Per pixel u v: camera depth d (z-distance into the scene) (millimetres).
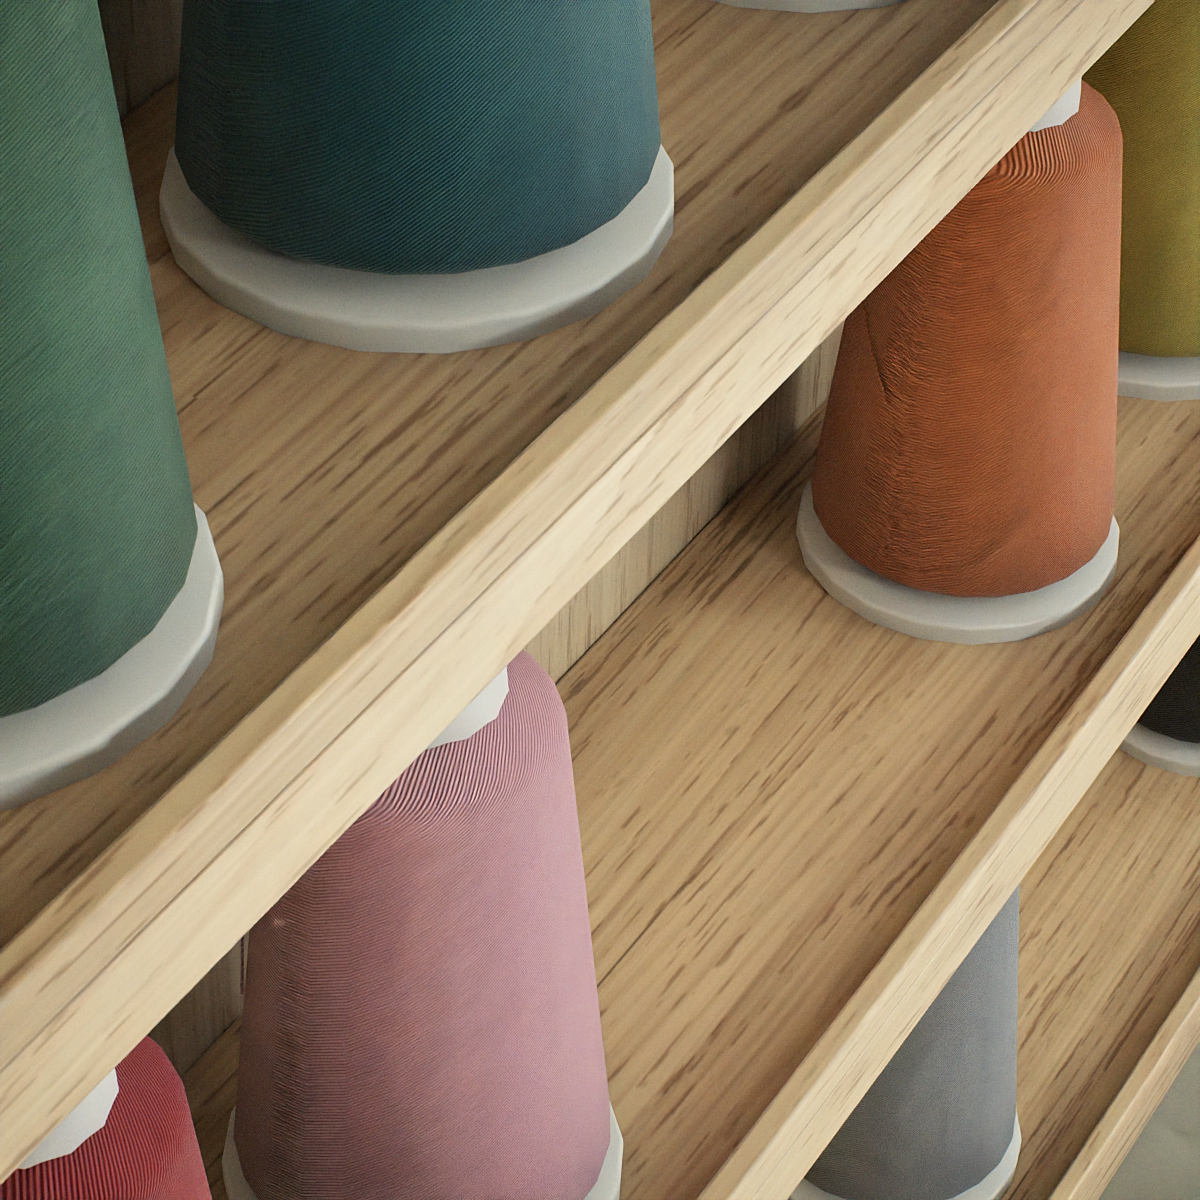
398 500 361
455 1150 478
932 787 591
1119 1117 758
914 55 437
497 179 372
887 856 577
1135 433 674
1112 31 465
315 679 326
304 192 374
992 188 569
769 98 427
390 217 373
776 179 412
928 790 590
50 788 324
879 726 603
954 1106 719
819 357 669
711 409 385
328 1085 474
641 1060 539
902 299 589
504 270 385
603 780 590
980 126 431
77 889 303
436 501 361
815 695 609
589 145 378
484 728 449
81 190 298
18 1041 296
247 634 343
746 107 425
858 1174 729
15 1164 304
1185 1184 1229
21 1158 304
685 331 373
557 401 375
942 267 581
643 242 393
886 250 417
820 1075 527
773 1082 536
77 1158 389
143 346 316
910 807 587
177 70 428
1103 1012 794
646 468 374
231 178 380
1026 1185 752
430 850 446
